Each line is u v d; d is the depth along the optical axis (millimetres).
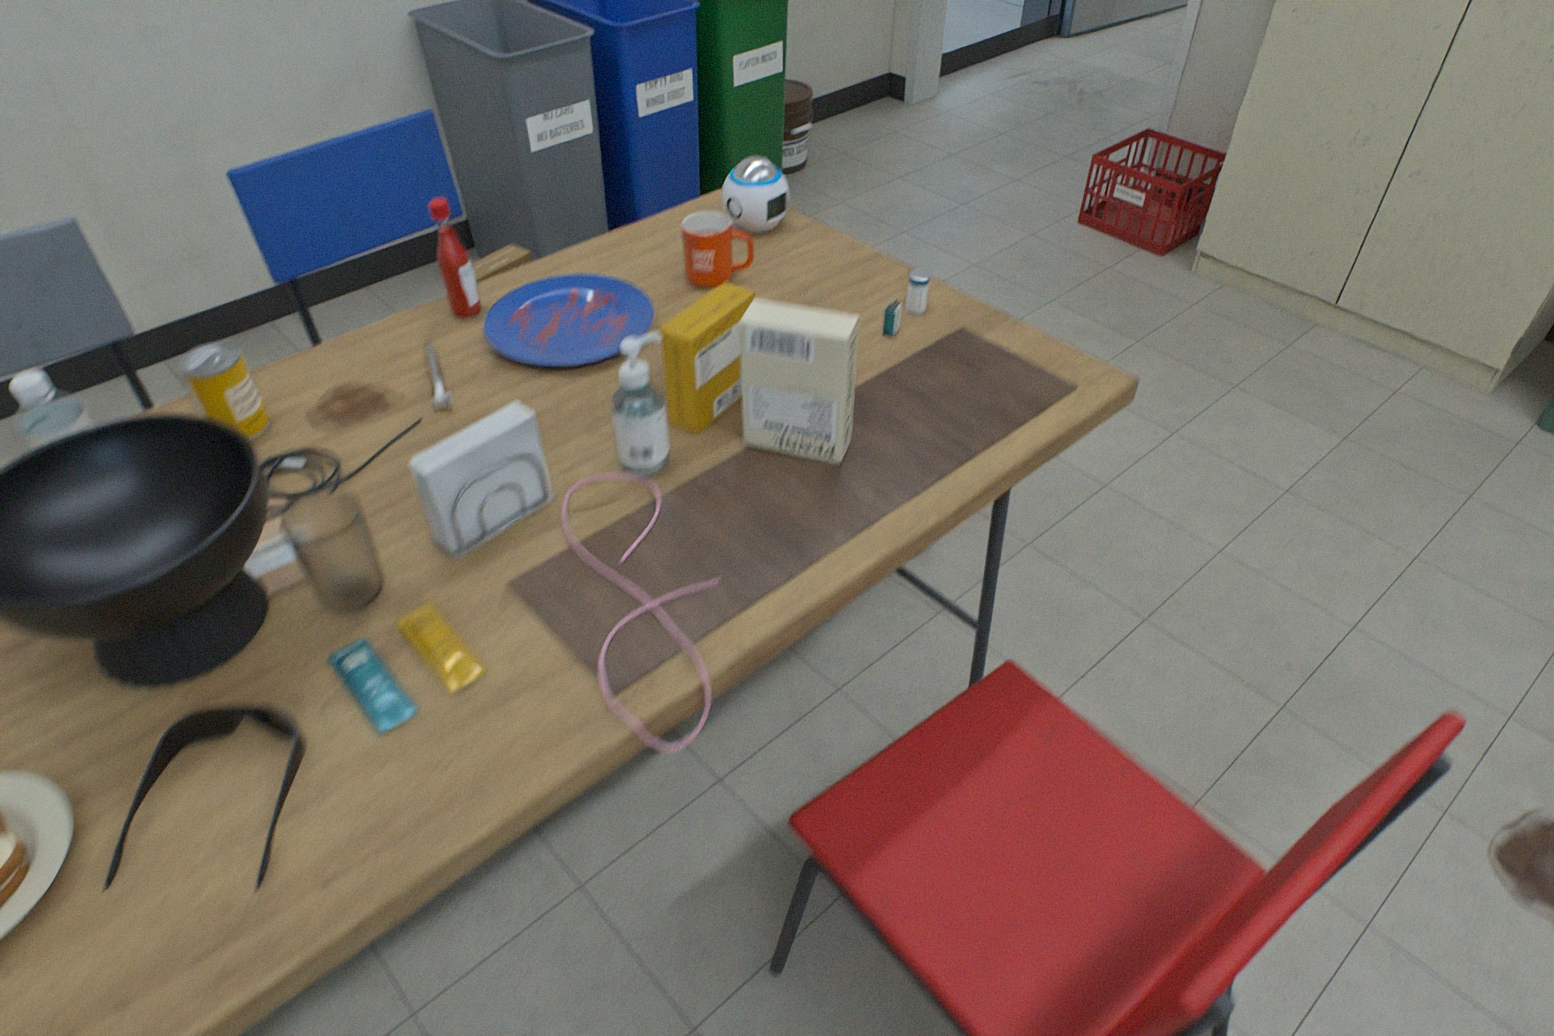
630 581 1128
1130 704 1914
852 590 1147
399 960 1561
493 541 1180
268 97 2635
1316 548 2224
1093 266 3164
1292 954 1561
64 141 2384
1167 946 1117
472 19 2856
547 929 1596
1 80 2247
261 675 1035
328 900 855
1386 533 2259
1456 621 2064
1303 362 2763
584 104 2693
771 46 3024
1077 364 1446
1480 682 1949
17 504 1002
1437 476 2404
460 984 1533
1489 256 2485
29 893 842
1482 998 1510
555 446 1312
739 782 1792
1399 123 2497
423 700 1010
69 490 1039
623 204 3070
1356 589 2132
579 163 2782
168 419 1054
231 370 1262
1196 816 1236
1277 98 2686
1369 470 2421
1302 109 2652
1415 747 874
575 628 1077
